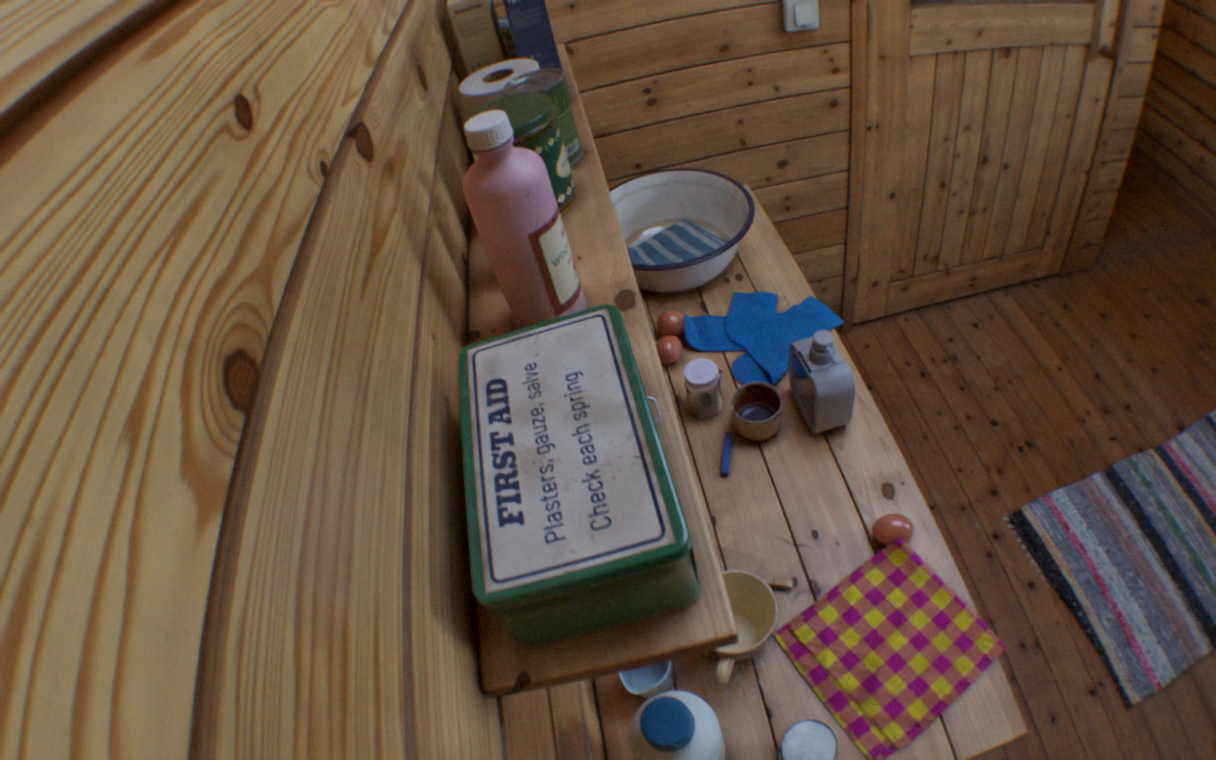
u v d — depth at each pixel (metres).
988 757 1.177
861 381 1.004
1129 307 1.895
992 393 1.790
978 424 1.733
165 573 0.153
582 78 1.308
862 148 1.547
